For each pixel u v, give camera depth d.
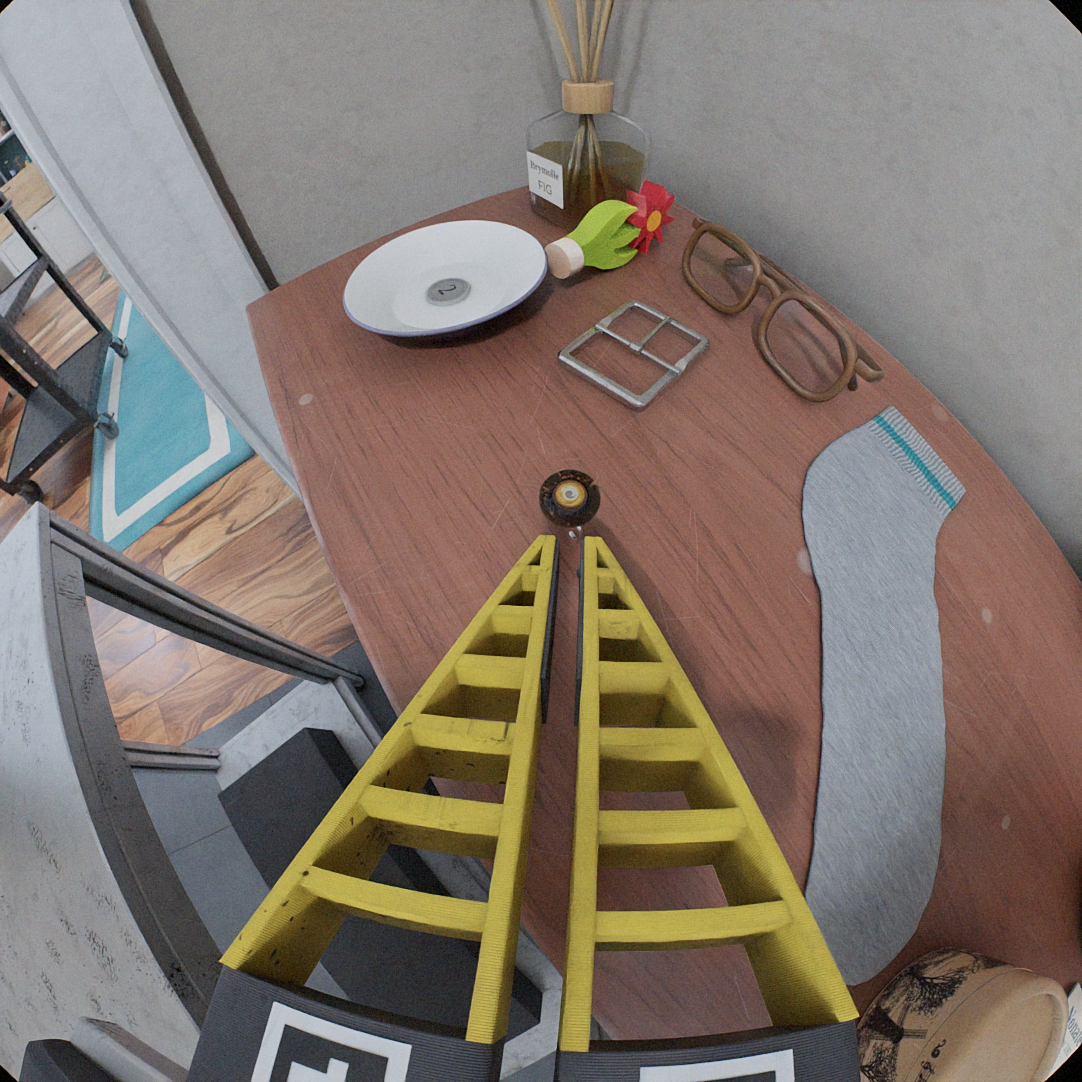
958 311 0.168
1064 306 0.109
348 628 0.989
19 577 0.223
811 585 0.154
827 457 0.174
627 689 0.084
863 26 0.102
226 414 0.358
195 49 0.131
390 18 0.176
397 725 0.072
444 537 0.172
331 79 0.196
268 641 0.598
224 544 1.107
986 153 0.102
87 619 0.259
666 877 0.117
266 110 0.191
